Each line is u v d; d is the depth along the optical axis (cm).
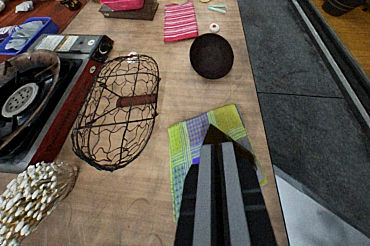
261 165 33.9
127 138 38.3
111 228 28.9
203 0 72.7
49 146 34.2
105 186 32.7
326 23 116.2
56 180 29.3
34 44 50.7
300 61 118.9
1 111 37.6
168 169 34.1
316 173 76.8
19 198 24.5
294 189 35.7
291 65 117.0
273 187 31.6
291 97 101.5
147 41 59.2
